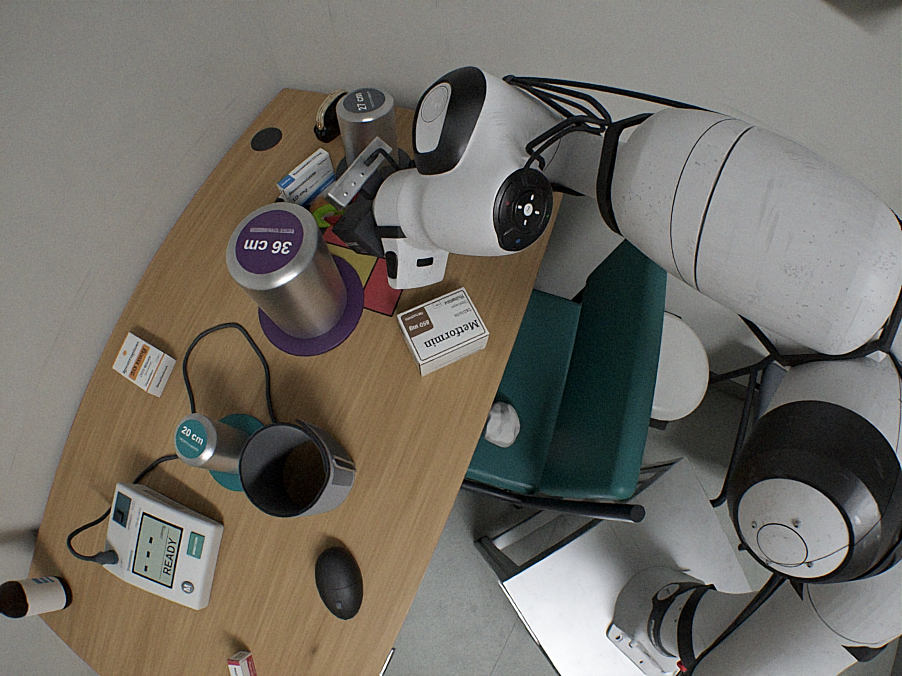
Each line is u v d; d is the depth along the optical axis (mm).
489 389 588
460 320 562
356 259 652
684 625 399
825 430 133
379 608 480
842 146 432
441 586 1128
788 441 146
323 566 468
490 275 649
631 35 485
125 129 495
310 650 452
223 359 595
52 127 361
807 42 338
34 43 271
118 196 541
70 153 411
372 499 533
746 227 166
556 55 575
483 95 328
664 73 517
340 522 520
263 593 478
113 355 591
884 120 346
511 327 620
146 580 410
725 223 174
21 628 413
